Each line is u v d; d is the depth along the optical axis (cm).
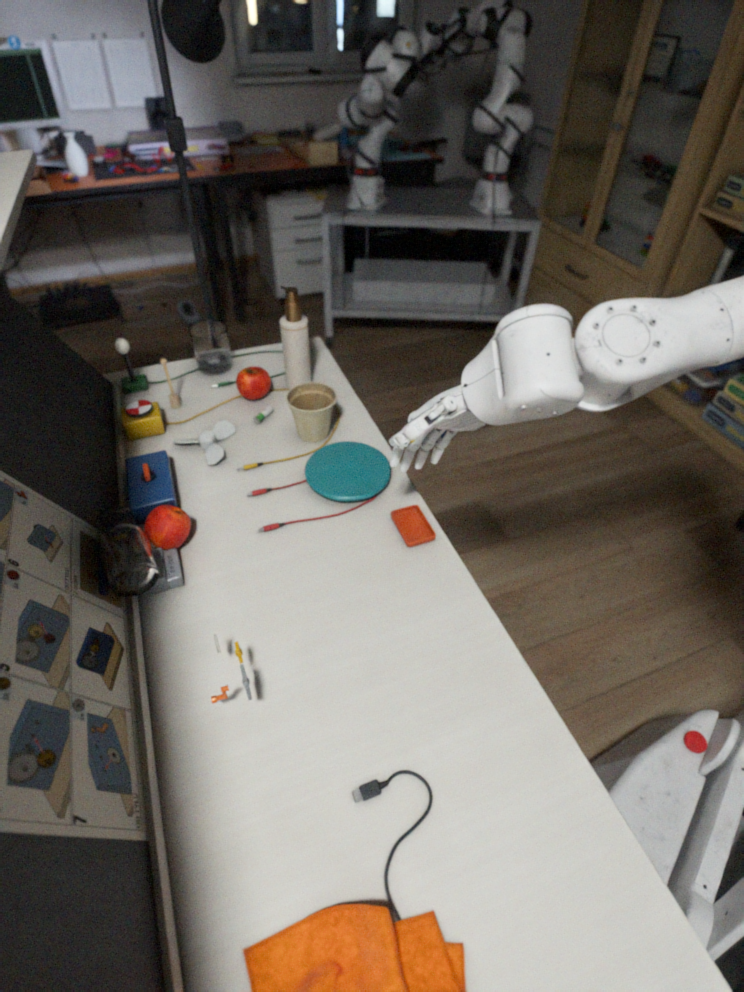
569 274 257.2
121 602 72.1
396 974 44.1
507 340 52.8
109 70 259.0
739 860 86.9
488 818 56.5
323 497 90.8
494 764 60.6
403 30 193.8
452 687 67.2
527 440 221.4
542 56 289.6
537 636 155.9
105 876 46.4
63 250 306.0
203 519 86.6
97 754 53.7
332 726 63.4
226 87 282.8
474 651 70.8
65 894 42.3
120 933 44.3
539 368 50.1
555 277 267.1
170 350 267.1
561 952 48.2
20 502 65.4
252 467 95.1
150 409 99.0
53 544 66.5
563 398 50.2
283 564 80.5
